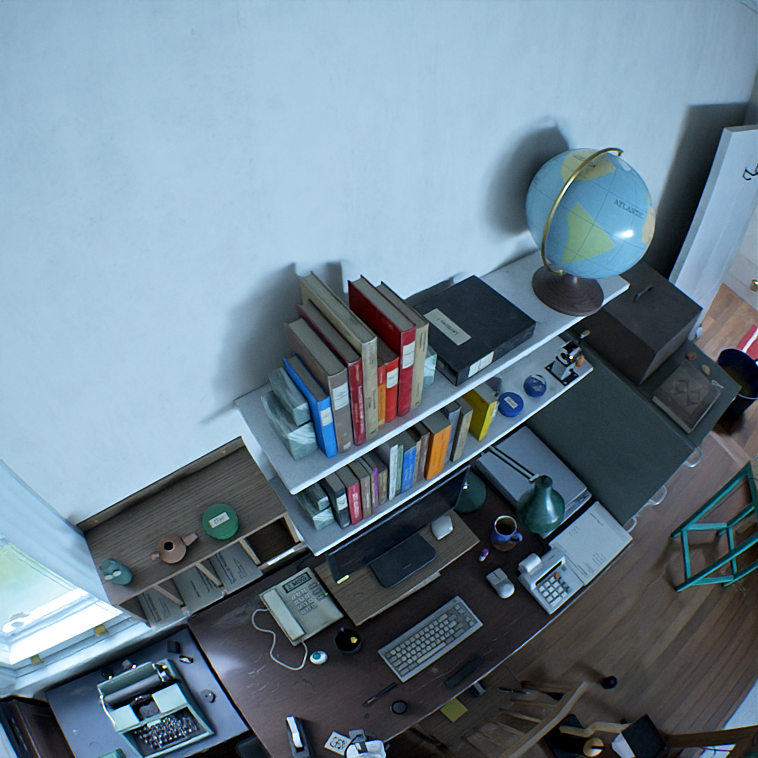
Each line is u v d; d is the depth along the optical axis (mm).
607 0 750
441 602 1555
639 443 1442
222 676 1371
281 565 1683
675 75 1084
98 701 1207
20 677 1149
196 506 981
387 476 1118
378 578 1512
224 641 1454
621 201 840
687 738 1444
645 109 1119
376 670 1405
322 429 813
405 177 843
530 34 739
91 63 410
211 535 915
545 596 1513
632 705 1781
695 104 1268
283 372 831
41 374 648
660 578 2214
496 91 807
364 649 1453
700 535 2344
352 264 919
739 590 2082
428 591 1582
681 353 1479
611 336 1397
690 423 1267
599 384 1502
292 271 844
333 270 901
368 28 587
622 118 1088
